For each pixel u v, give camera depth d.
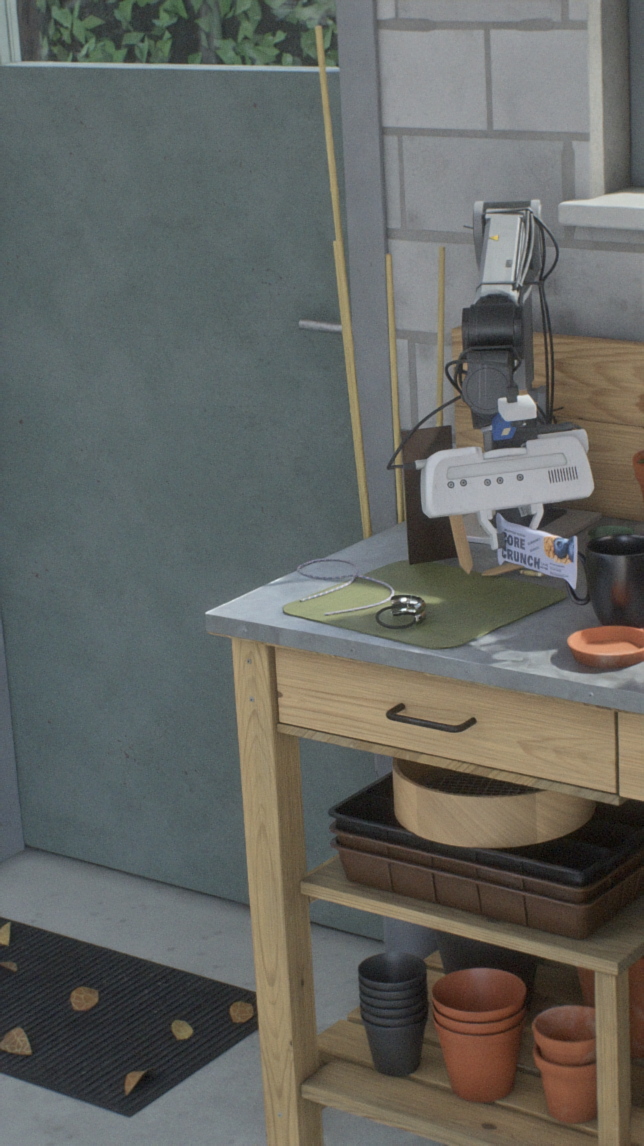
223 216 3.753
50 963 3.978
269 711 2.965
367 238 3.395
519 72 3.189
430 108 3.286
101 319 3.964
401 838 2.968
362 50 3.313
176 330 3.875
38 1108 3.537
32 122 3.933
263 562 3.902
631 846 2.907
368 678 2.870
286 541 3.861
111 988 3.875
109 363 3.980
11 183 3.998
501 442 3.161
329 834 3.981
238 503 3.899
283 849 3.026
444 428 3.078
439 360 3.303
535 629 2.828
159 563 4.039
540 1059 2.974
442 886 2.952
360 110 3.342
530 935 2.880
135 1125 3.475
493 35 3.197
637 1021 3.111
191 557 3.992
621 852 2.887
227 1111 3.498
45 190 3.958
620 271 3.182
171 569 4.026
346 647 2.835
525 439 3.154
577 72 3.138
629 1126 2.894
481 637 2.812
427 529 3.085
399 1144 3.386
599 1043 2.855
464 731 2.806
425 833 2.927
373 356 3.446
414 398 3.438
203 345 3.850
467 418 3.340
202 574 3.988
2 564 4.264
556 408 3.250
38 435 4.123
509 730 2.767
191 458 3.931
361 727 2.897
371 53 3.306
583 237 3.201
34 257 4.014
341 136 3.580
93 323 3.977
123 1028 3.750
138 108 3.794
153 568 4.050
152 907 4.168
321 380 3.729
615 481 3.226
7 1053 3.689
